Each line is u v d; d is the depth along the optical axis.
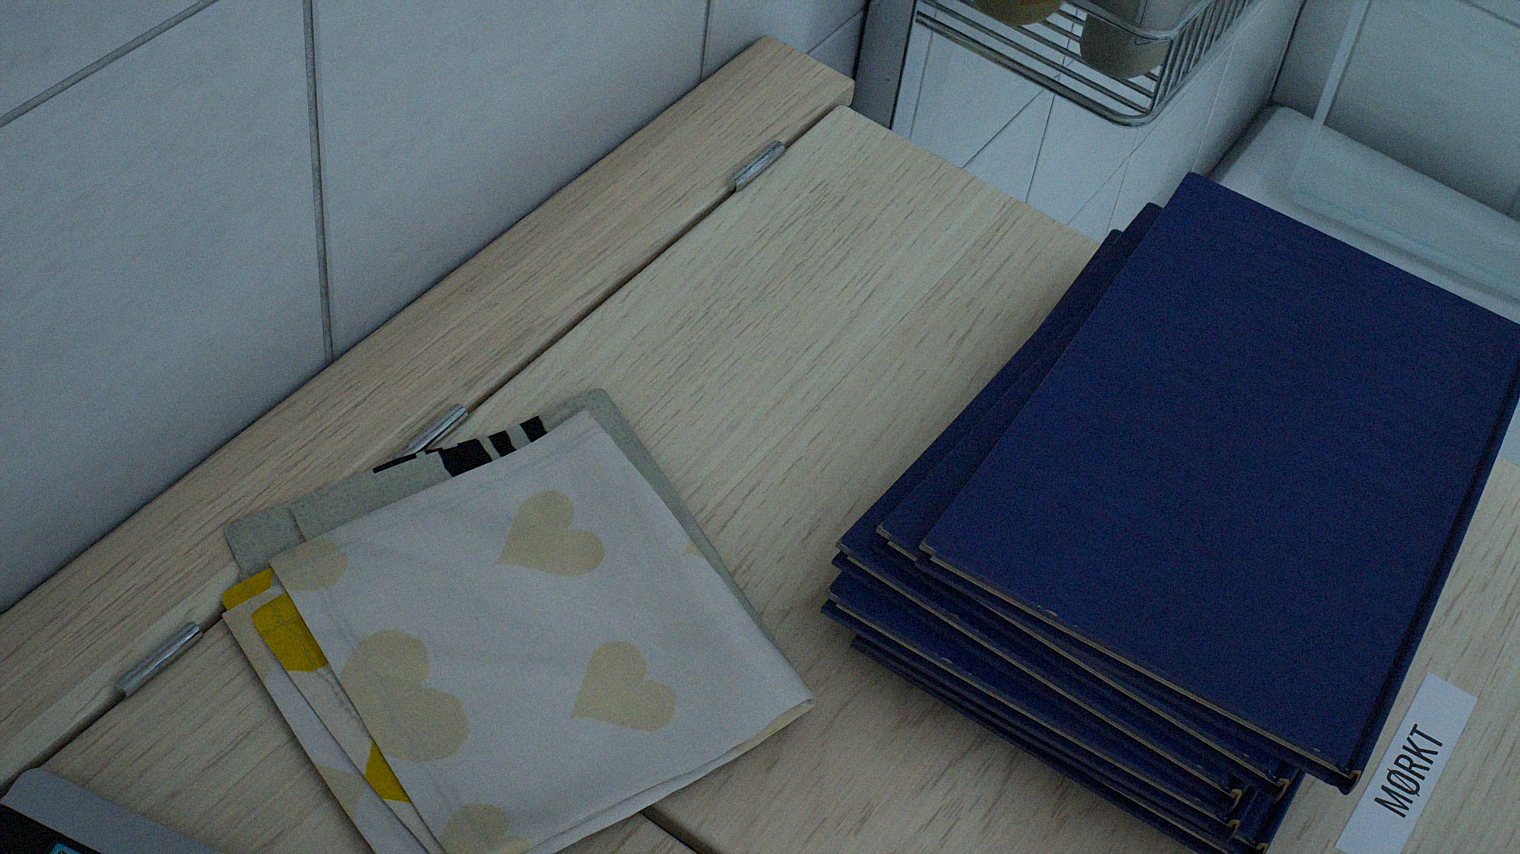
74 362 0.484
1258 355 0.554
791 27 0.784
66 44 0.433
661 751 0.479
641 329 0.620
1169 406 0.533
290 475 0.551
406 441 0.569
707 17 0.719
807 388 0.608
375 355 0.595
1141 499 0.504
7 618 0.493
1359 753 0.443
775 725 0.494
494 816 0.455
